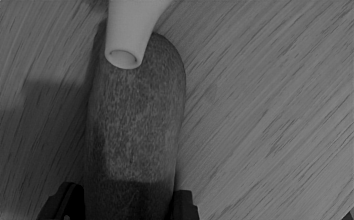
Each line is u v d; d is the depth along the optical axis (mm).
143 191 105
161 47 87
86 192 101
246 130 152
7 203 107
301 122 163
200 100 133
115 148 90
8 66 78
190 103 132
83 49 95
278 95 148
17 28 73
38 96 93
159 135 99
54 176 116
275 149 166
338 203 215
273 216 194
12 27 71
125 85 82
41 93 93
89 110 87
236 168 163
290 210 198
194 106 133
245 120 149
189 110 133
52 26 82
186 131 139
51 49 87
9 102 85
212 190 164
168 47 91
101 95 82
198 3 108
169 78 92
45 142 105
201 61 123
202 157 150
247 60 132
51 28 82
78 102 105
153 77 87
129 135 90
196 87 129
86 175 97
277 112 154
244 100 143
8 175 101
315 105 161
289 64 141
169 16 106
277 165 173
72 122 108
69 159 116
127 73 82
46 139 105
